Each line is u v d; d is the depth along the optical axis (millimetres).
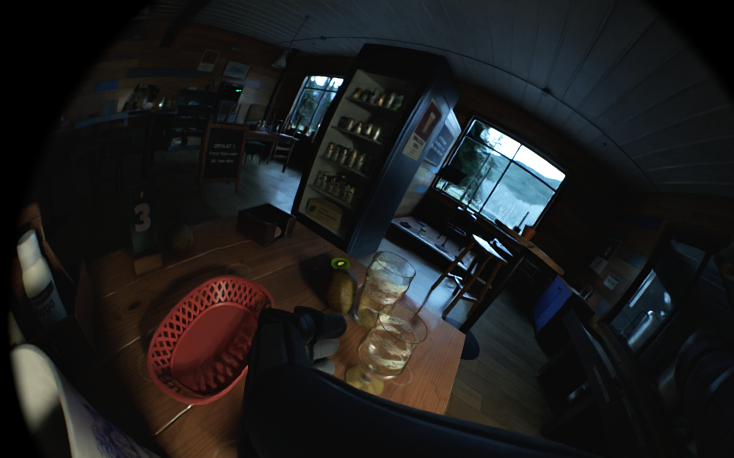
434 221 4274
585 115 1650
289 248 569
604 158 2238
